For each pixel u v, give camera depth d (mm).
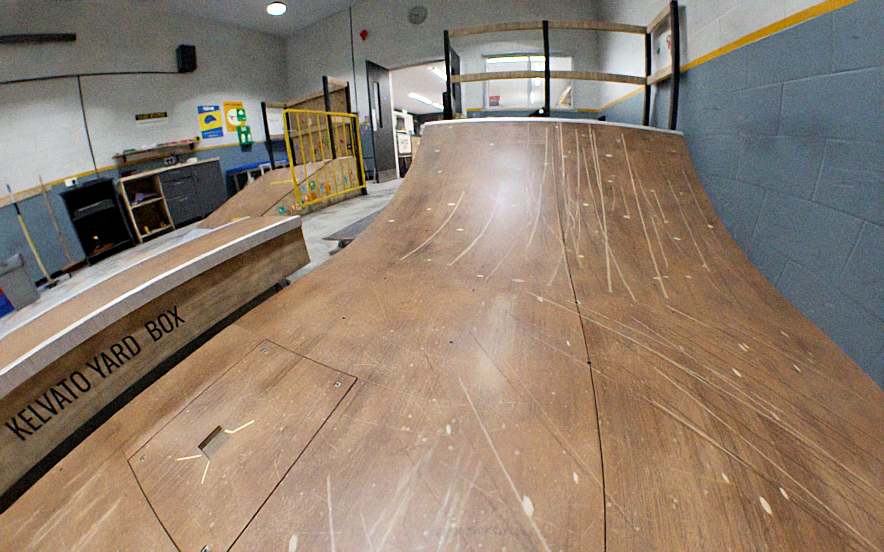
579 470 254
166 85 2139
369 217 1567
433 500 242
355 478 266
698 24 707
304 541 180
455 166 1440
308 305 664
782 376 257
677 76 1012
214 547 142
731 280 592
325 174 2312
